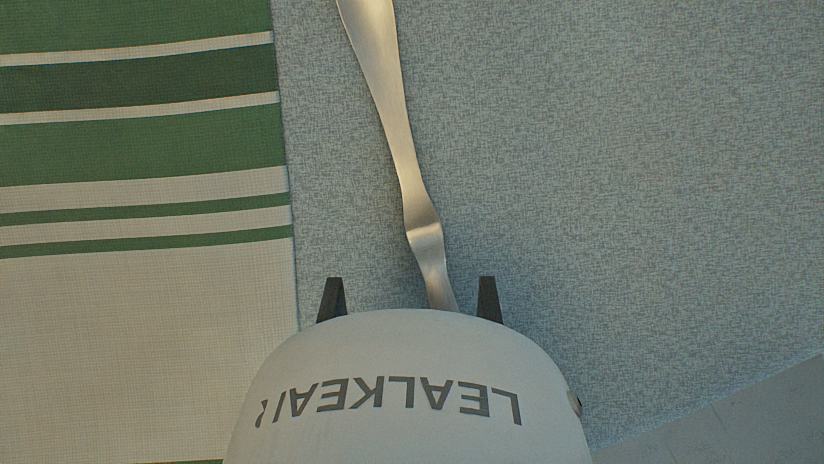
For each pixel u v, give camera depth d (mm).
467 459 75
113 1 191
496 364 93
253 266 200
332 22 192
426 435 78
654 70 192
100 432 208
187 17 191
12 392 207
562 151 196
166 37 192
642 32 191
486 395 86
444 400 83
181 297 202
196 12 190
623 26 191
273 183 197
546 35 191
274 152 196
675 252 199
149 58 192
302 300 203
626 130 194
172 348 204
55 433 208
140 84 194
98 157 197
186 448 207
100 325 203
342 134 197
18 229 200
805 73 191
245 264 200
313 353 97
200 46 192
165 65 193
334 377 90
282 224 199
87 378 206
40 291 202
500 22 191
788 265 198
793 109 192
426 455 75
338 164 198
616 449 398
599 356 204
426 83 194
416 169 192
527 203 198
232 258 200
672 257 199
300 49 194
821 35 190
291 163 198
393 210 199
